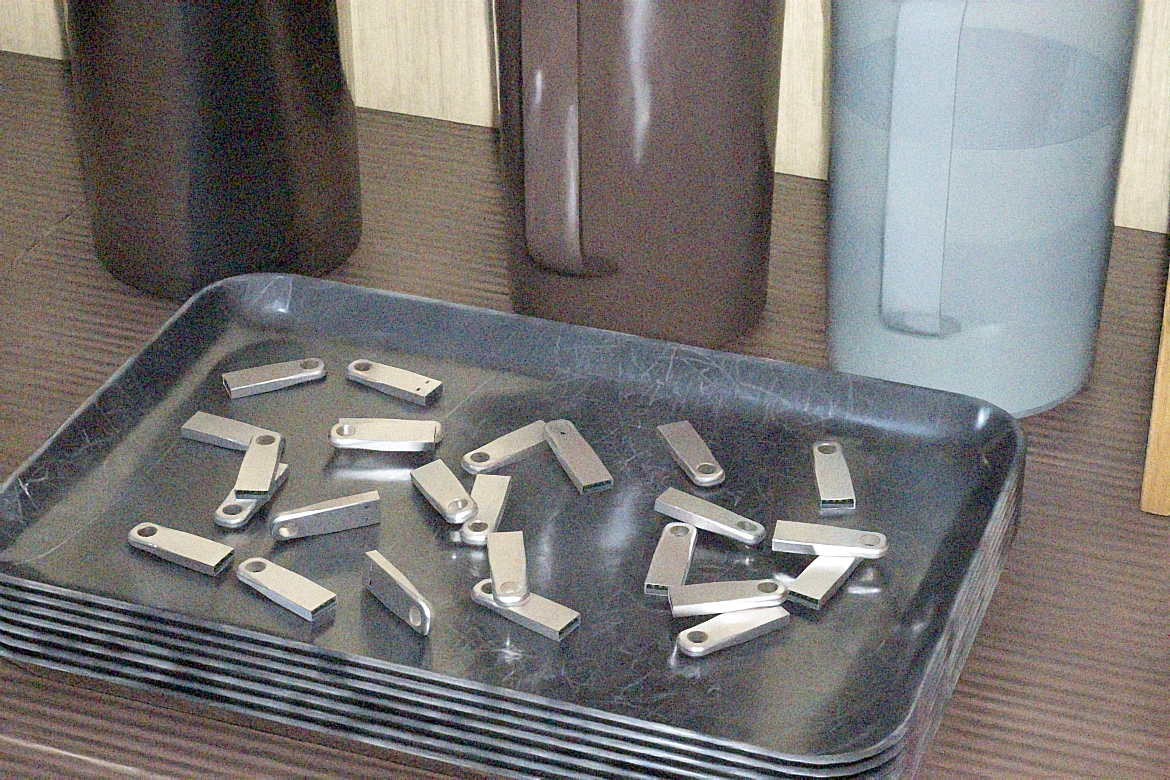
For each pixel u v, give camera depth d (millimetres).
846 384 964
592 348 994
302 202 1110
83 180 1220
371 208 1194
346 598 877
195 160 1082
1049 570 948
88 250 1161
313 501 927
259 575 881
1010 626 919
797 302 1117
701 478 930
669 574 880
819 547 887
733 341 1089
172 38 1054
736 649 851
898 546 900
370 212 1190
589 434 963
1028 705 881
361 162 1234
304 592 872
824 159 1208
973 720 875
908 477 937
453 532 910
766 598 861
